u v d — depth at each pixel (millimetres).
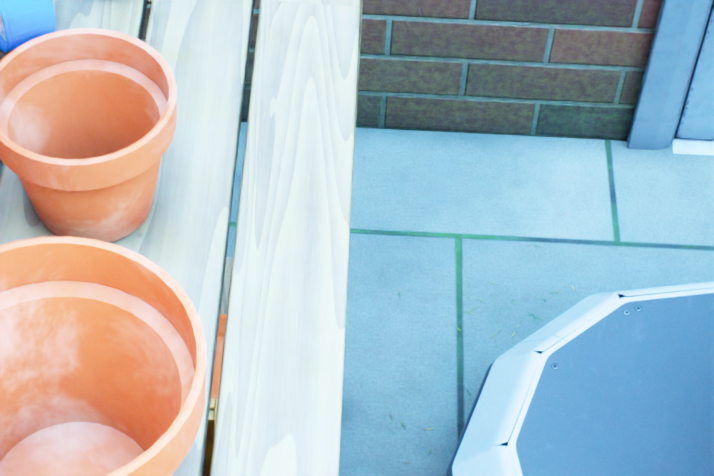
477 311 2110
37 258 900
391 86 2250
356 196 2232
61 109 1091
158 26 1228
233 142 1152
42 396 962
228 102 1178
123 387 953
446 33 2166
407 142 2304
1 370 932
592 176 2276
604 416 1710
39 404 965
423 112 2290
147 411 948
